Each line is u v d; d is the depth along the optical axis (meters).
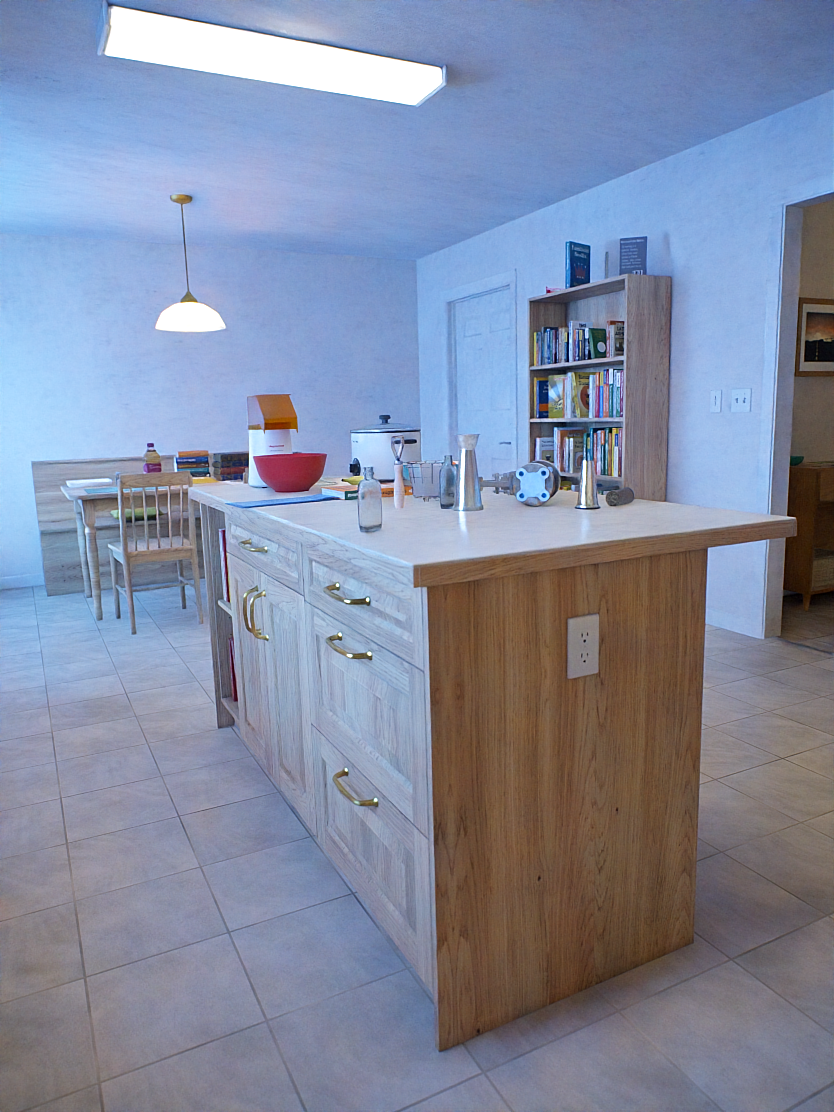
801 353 4.584
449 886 1.404
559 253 5.045
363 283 6.575
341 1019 1.535
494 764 1.410
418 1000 1.579
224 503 2.380
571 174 4.422
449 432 6.554
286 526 1.845
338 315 6.518
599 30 2.749
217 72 2.833
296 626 1.984
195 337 6.037
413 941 1.503
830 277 4.616
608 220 4.616
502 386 5.924
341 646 1.688
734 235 3.847
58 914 1.890
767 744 2.719
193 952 1.741
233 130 3.598
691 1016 1.517
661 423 4.328
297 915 1.860
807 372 4.612
